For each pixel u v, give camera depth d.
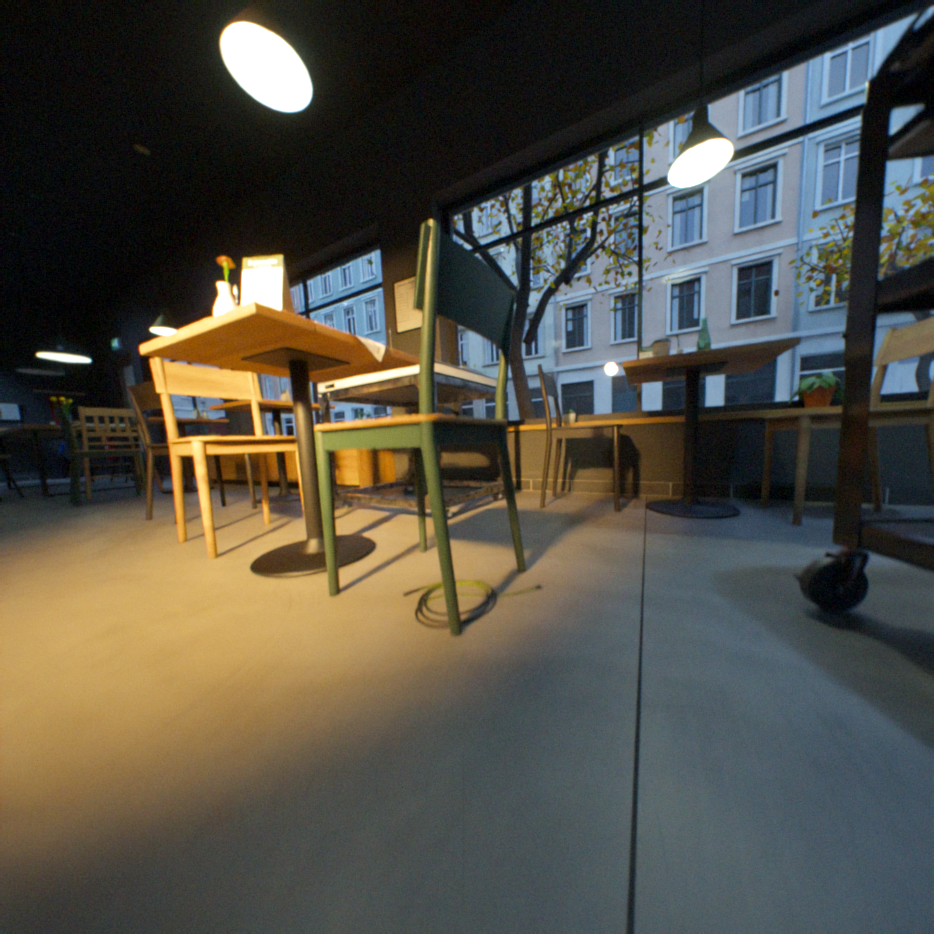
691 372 1.526
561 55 1.975
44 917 0.274
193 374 1.419
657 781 0.361
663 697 0.475
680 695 0.477
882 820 0.317
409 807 0.345
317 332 0.833
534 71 2.057
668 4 1.710
